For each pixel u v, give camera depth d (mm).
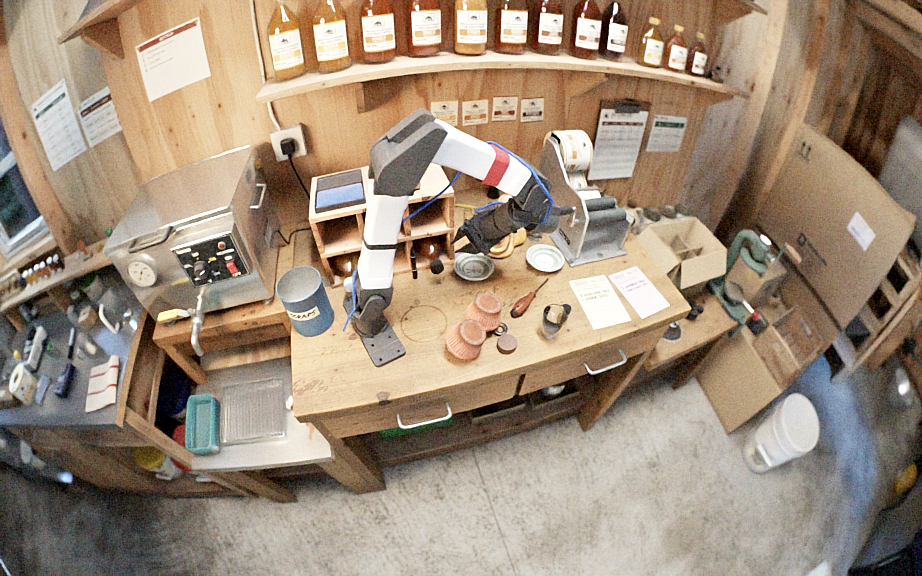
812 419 1013
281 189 960
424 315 806
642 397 1574
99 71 523
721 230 1967
